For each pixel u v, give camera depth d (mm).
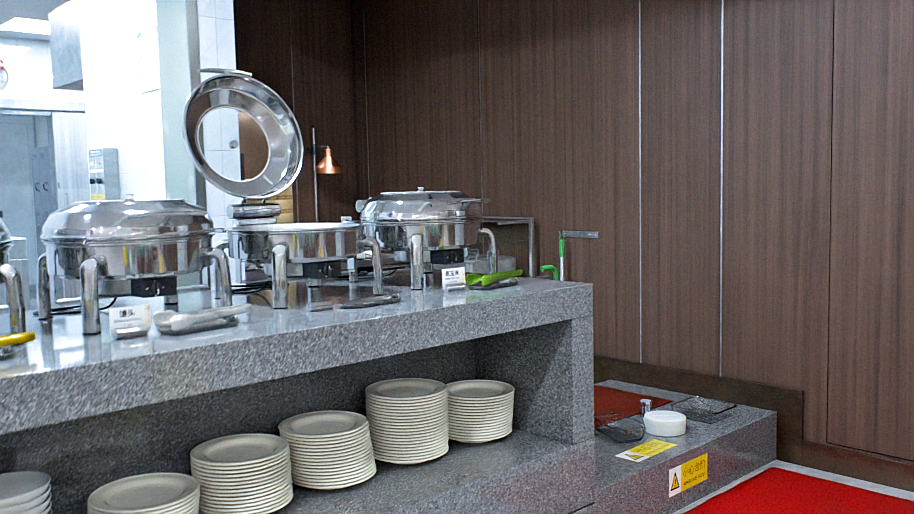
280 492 2117
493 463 2487
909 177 3166
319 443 2232
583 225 4347
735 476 3388
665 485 3028
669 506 3054
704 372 3883
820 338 3466
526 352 2766
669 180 3944
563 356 2648
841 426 3429
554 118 4437
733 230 3720
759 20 3557
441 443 2518
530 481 2509
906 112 3157
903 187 3184
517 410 2818
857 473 3384
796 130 3475
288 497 2154
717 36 3706
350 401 2587
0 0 6961
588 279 4350
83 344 1802
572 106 4341
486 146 4831
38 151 9619
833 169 3374
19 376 1514
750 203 3651
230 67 3790
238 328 1963
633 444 3211
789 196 3518
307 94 5499
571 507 2653
